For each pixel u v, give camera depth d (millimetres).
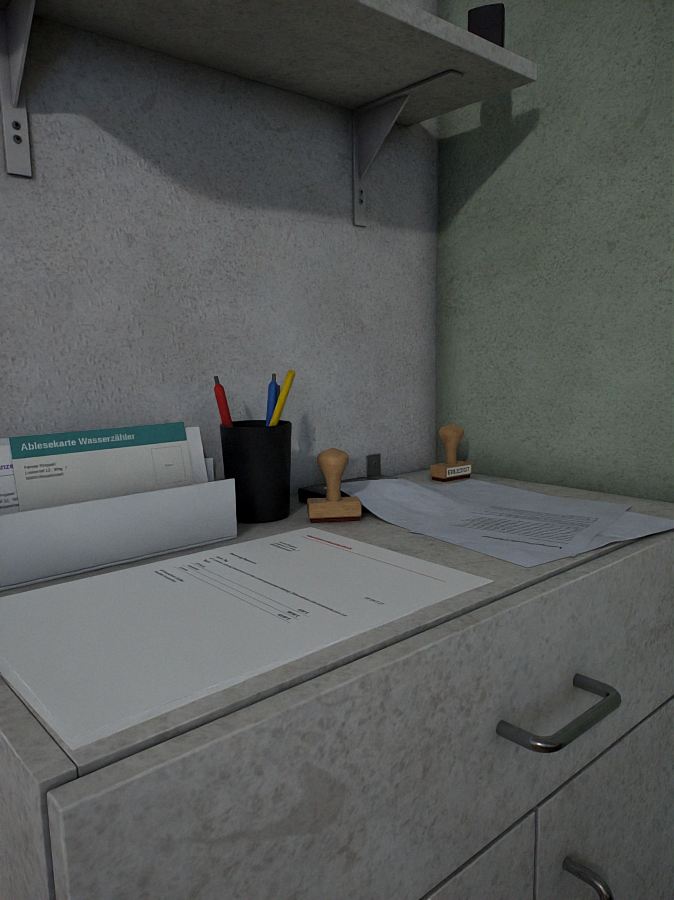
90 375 636
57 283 608
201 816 294
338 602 444
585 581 502
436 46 647
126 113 634
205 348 714
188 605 444
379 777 370
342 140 808
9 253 580
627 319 751
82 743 288
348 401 856
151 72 646
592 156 760
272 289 763
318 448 831
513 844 471
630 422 761
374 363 880
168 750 289
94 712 312
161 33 610
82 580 498
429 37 628
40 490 521
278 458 658
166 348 685
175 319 688
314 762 336
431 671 391
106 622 418
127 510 538
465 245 903
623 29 719
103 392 646
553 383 828
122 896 273
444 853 417
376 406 890
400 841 388
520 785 469
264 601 448
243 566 523
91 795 260
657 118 704
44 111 587
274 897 327
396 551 560
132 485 569
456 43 645
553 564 518
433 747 399
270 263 757
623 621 551
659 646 604
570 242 791
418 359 935
